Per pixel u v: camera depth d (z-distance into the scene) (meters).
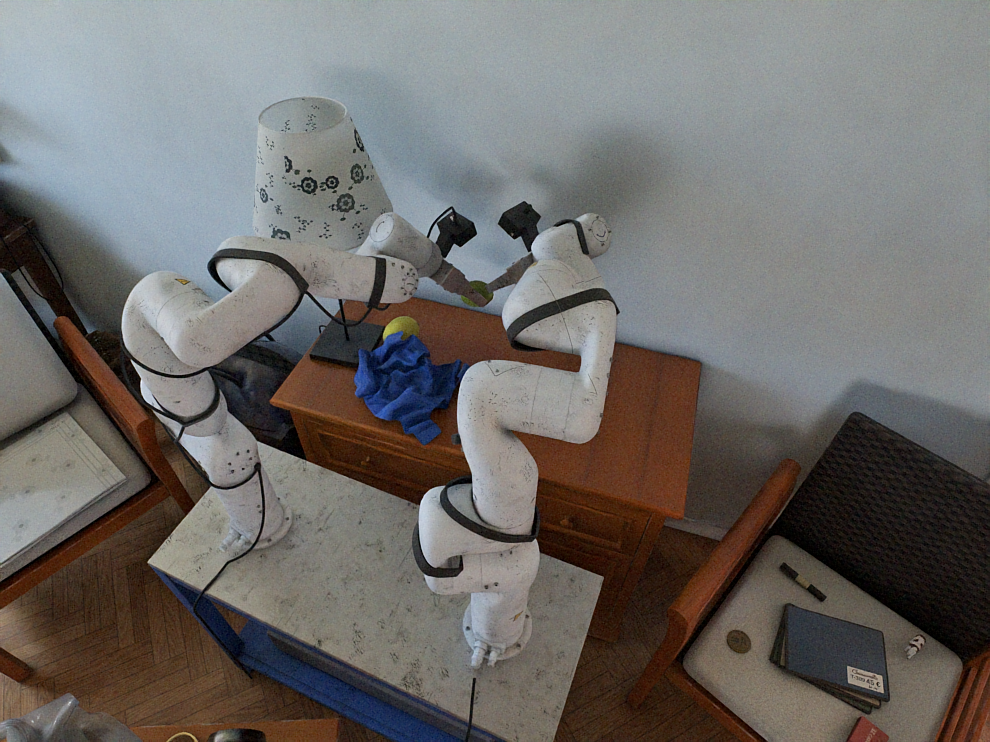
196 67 1.349
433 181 1.360
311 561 1.191
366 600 1.138
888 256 1.142
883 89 0.958
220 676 1.641
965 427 1.347
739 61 1.000
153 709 1.579
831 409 1.437
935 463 1.192
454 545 0.798
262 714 1.576
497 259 1.454
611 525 1.315
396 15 1.130
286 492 1.300
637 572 1.415
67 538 1.544
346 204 1.106
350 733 1.548
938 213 1.058
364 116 1.301
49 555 1.515
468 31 1.109
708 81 1.037
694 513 1.889
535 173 1.265
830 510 1.392
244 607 1.125
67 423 1.673
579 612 1.124
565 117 1.163
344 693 1.480
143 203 1.722
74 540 1.545
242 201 1.591
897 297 1.192
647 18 1.000
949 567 1.247
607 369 0.730
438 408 1.350
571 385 0.711
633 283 1.375
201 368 0.908
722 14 0.961
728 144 1.099
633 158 1.175
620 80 1.083
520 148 1.237
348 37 1.189
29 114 1.621
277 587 1.153
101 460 1.587
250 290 0.808
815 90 0.992
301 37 1.220
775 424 1.528
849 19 0.909
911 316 1.209
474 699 1.019
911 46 0.906
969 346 1.211
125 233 1.843
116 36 1.358
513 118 1.198
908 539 1.287
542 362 1.451
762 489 1.379
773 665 1.255
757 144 1.082
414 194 1.401
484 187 1.328
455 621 1.111
